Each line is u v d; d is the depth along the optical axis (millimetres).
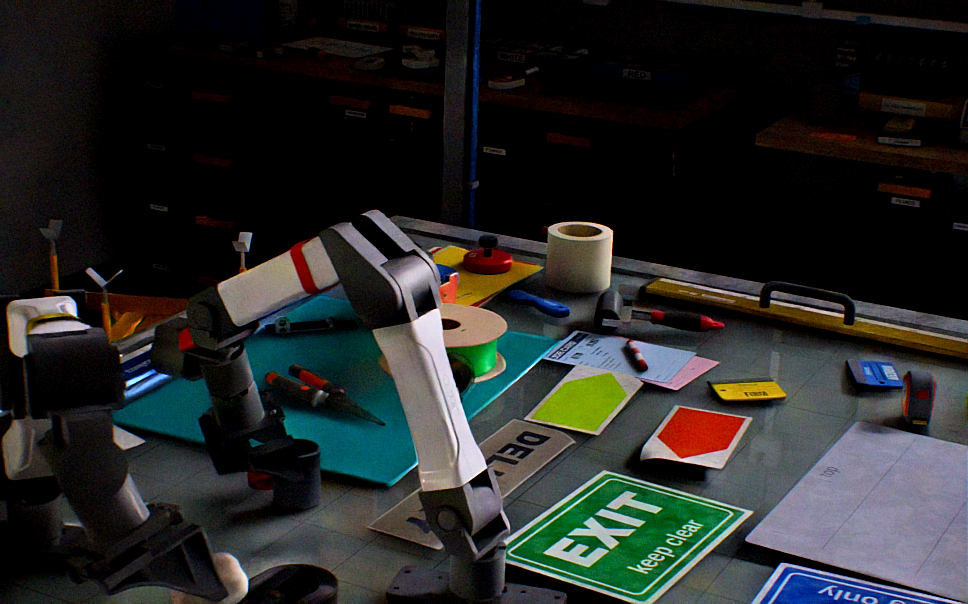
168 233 5188
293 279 1816
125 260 5550
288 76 4787
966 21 4500
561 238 2859
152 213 5195
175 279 5232
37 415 1400
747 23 4795
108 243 5463
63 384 1396
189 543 1451
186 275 5205
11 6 4864
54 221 3928
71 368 1397
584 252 2855
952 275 4074
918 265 4101
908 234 4089
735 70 4854
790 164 4181
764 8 4739
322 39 5119
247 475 2107
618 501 2092
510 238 3181
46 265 5214
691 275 2999
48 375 1390
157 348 1951
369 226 1795
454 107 3275
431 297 1784
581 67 4826
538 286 2941
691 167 4392
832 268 4210
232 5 5037
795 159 4170
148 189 5173
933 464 2237
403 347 1761
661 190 4324
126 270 5565
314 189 4864
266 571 1847
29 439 1740
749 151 4813
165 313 3922
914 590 1908
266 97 4847
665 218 4343
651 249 4390
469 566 1801
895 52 4616
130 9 5337
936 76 4582
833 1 4656
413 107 4614
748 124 4755
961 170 3960
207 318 1877
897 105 4420
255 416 1964
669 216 4336
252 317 1859
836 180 4136
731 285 2951
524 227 4558
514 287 2932
